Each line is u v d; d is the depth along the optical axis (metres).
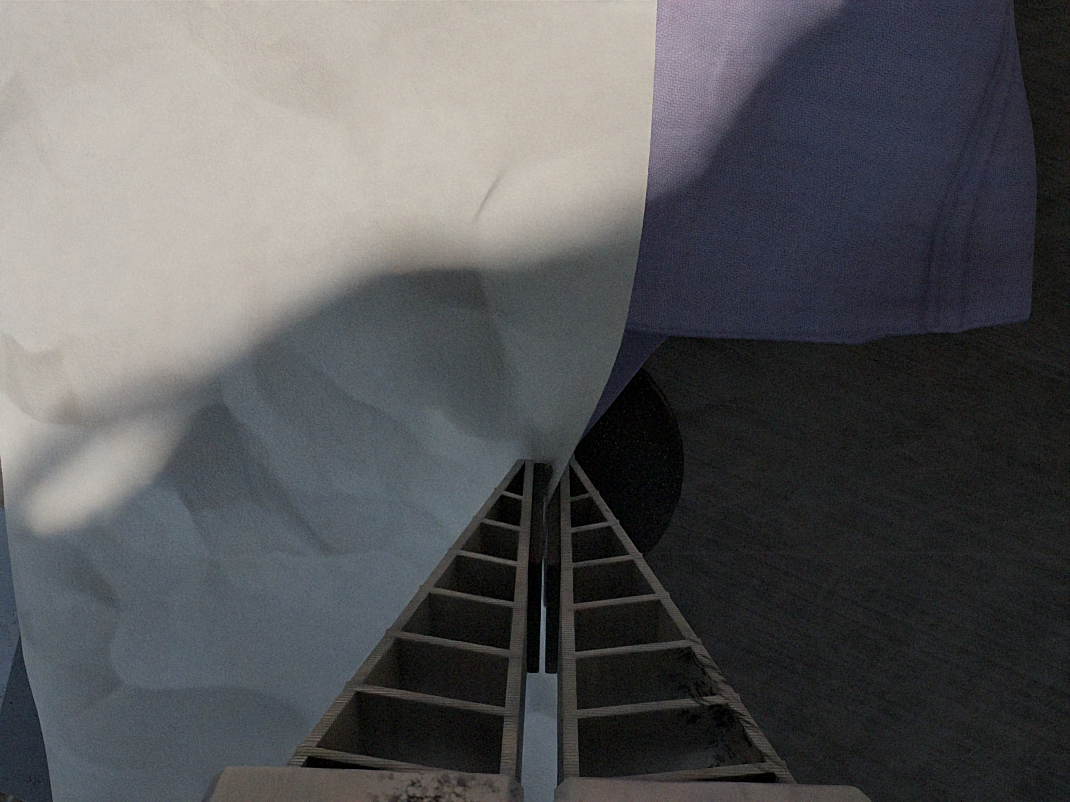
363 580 0.162
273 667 0.165
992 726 0.163
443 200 0.140
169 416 0.150
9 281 0.149
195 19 0.144
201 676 0.163
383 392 0.147
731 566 0.167
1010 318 0.158
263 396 0.150
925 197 0.154
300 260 0.146
